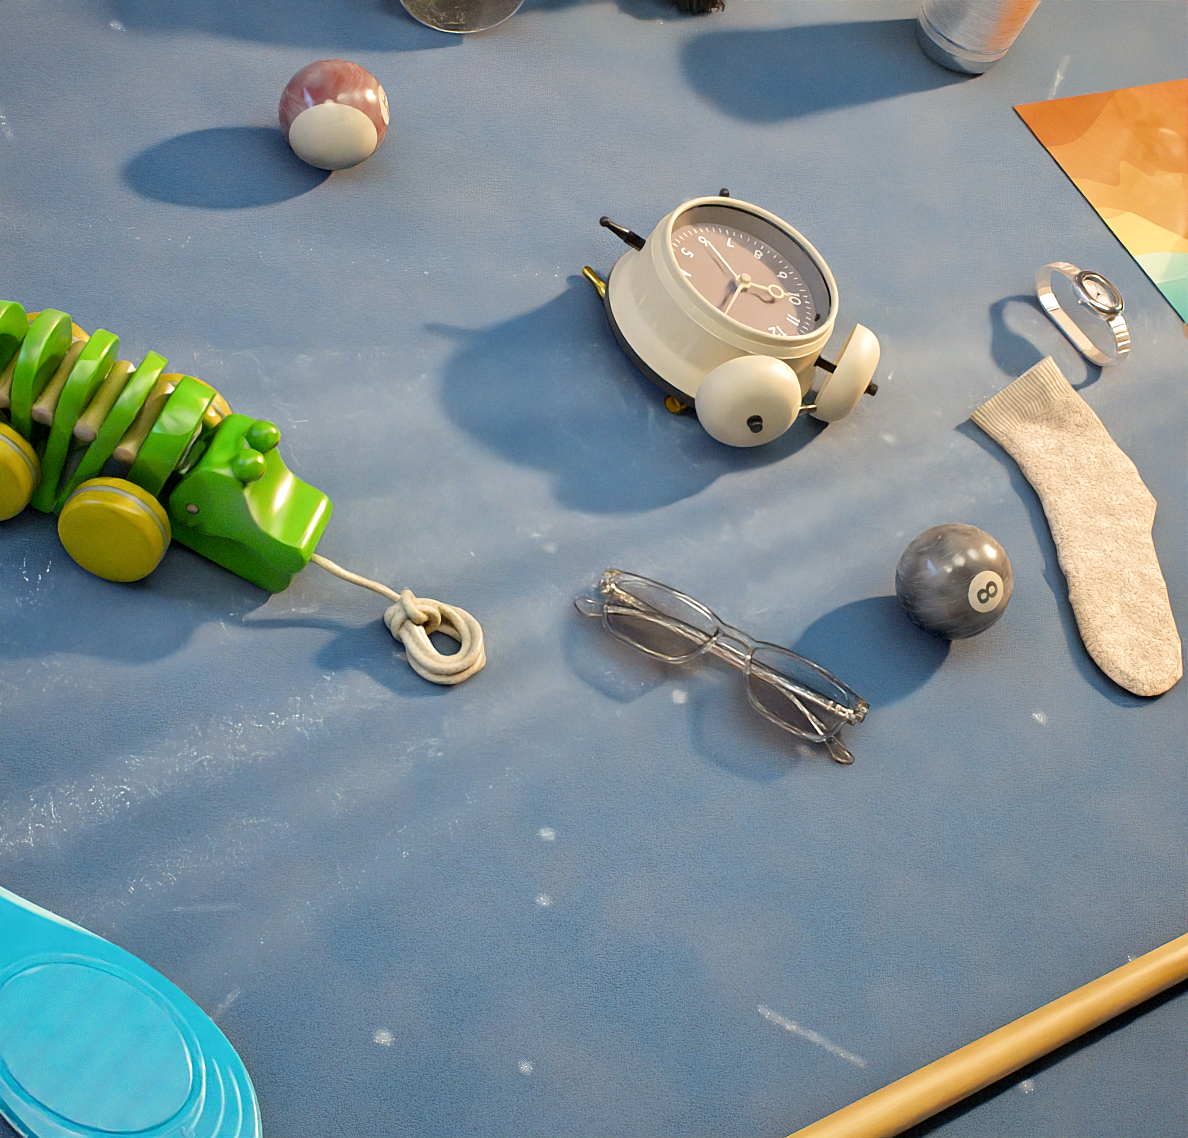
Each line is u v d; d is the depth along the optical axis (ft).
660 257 5.126
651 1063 4.318
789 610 4.975
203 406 4.500
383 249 5.237
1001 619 5.111
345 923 4.313
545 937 4.403
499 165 5.472
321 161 5.241
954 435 5.374
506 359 5.154
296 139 5.224
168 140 5.249
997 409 5.393
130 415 4.458
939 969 4.586
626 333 5.160
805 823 4.691
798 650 4.923
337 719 4.545
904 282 5.605
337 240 5.216
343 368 5.022
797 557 5.059
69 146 5.165
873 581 5.077
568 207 5.455
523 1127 4.185
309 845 4.381
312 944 4.273
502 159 5.485
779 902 4.576
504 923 4.397
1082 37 6.289
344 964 4.268
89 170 5.142
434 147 5.449
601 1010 4.350
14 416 4.503
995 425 5.385
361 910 4.336
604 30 5.819
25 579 4.537
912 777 4.820
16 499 4.510
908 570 4.949
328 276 5.152
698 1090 4.312
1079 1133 4.468
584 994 4.359
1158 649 5.137
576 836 4.539
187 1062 4.066
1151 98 6.216
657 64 5.800
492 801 4.534
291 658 4.593
